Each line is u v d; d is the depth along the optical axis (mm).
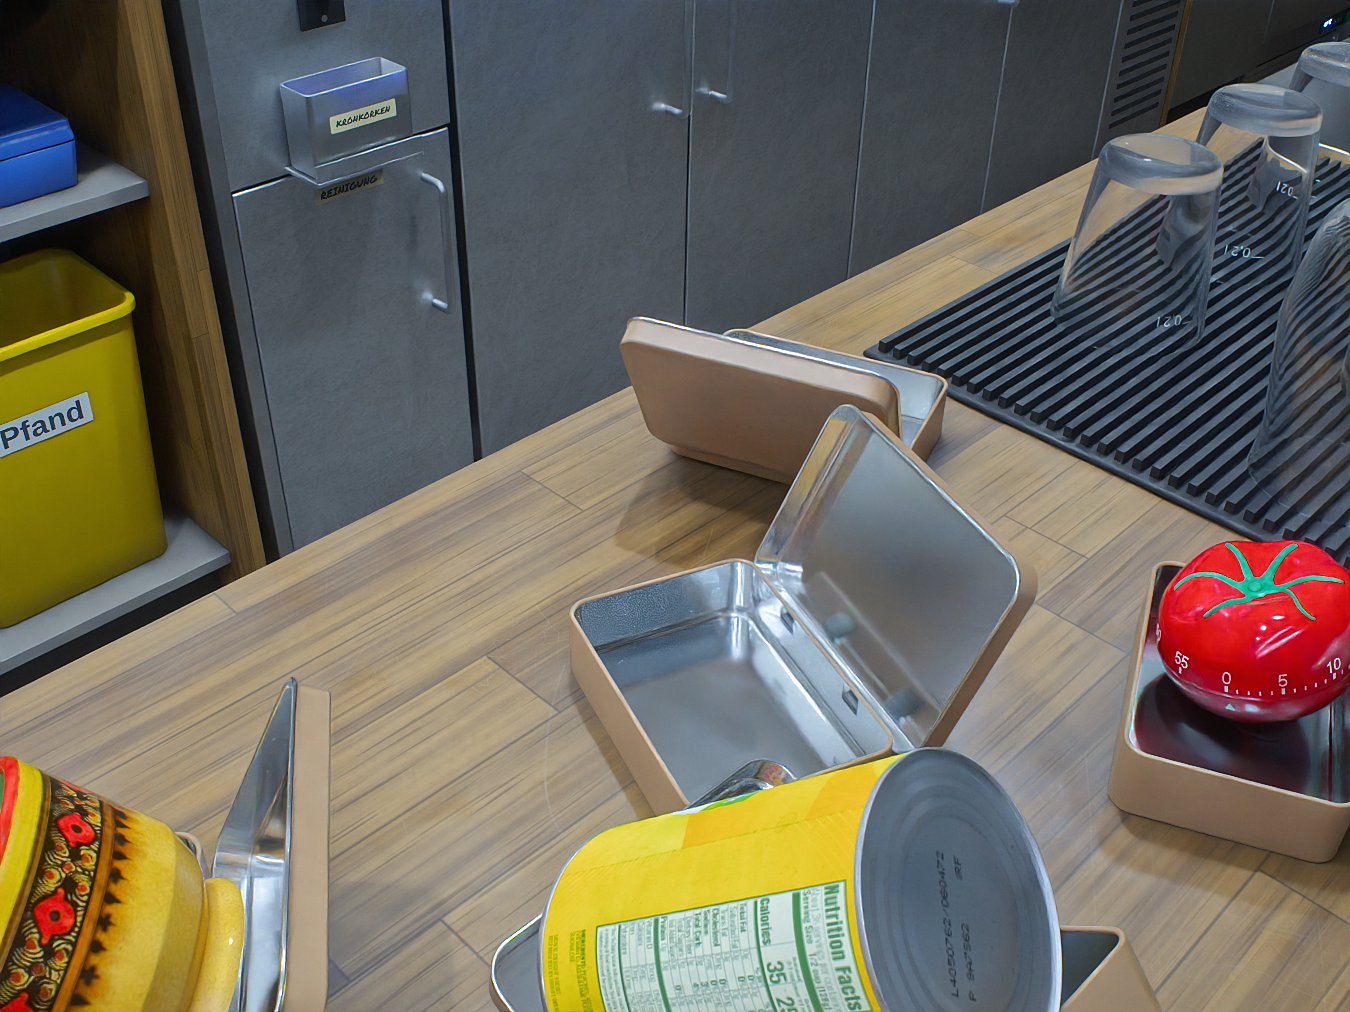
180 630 528
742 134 2191
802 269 2466
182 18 1456
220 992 339
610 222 2064
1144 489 614
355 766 473
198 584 1891
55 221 1485
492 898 430
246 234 1630
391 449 1947
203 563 1820
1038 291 753
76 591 1756
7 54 1696
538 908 427
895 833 295
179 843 354
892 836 294
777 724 491
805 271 2476
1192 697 483
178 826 450
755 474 616
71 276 1738
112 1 1423
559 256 2019
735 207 2258
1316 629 455
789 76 2212
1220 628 469
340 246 1734
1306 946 418
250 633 527
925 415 651
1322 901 432
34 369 1568
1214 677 468
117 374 1650
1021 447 640
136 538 1785
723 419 572
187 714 492
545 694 503
